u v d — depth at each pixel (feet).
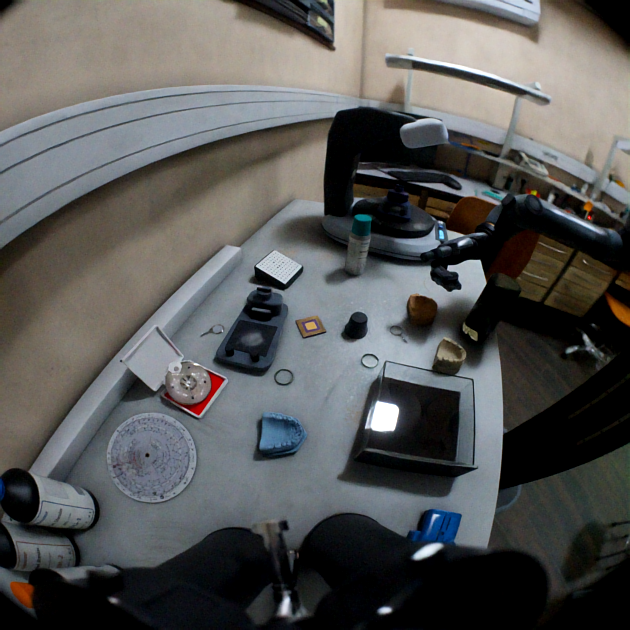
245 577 0.382
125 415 1.141
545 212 1.062
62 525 0.496
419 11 2.530
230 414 1.204
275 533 0.394
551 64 2.068
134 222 1.205
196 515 0.815
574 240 1.075
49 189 0.584
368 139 1.755
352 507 0.867
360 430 1.145
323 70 2.545
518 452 1.850
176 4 0.629
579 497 1.937
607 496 1.634
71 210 0.834
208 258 1.958
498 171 4.147
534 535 1.780
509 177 4.298
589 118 2.389
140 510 0.786
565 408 1.420
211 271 1.826
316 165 3.502
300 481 0.966
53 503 0.499
